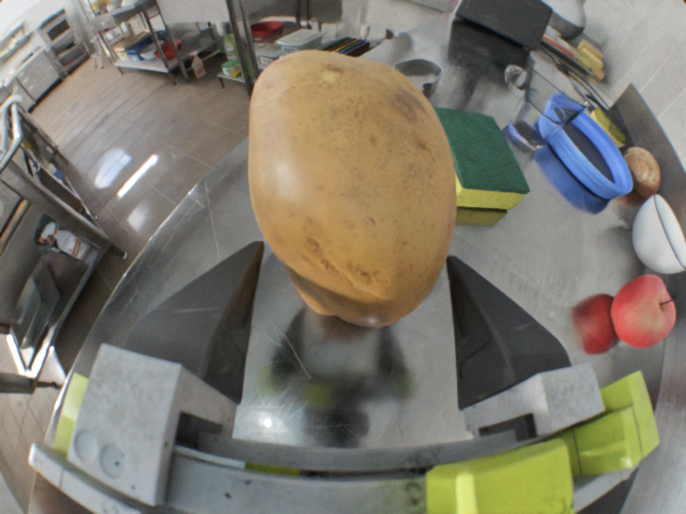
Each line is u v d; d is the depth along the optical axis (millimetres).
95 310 983
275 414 142
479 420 63
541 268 186
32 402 714
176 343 52
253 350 155
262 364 152
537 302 175
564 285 181
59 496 82
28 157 556
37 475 82
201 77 1690
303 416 143
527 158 234
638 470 105
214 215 187
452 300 94
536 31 343
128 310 157
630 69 344
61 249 743
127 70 1909
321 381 151
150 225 1167
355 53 1114
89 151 1392
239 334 73
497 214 201
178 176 1283
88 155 1375
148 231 1154
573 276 185
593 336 165
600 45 541
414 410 146
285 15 1374
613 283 186
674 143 204
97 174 1299
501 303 76
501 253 188
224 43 1602
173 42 1264
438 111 203
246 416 140
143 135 1425
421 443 138
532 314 171
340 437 139
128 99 1637
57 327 749
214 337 56
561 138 222
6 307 657
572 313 172
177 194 1239
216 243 179
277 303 167
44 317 743
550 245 195
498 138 194
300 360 155
